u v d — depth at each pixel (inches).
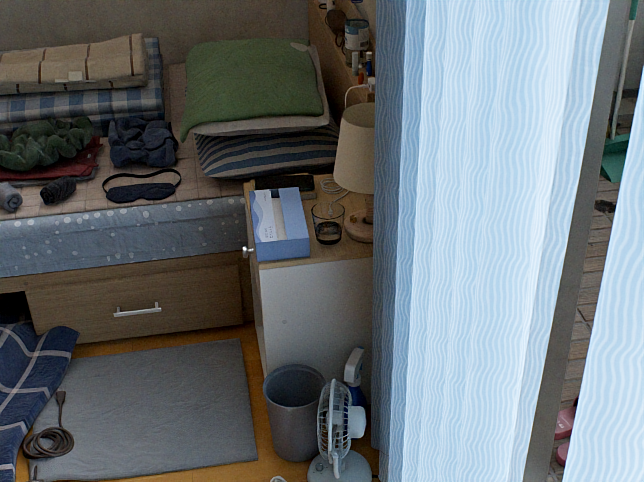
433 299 55.79
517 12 37.25
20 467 86.51
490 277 44.39
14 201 92.84
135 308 99.14
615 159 133.82
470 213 47.13
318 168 99.49
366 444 88.16
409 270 64.38
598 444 34.67
